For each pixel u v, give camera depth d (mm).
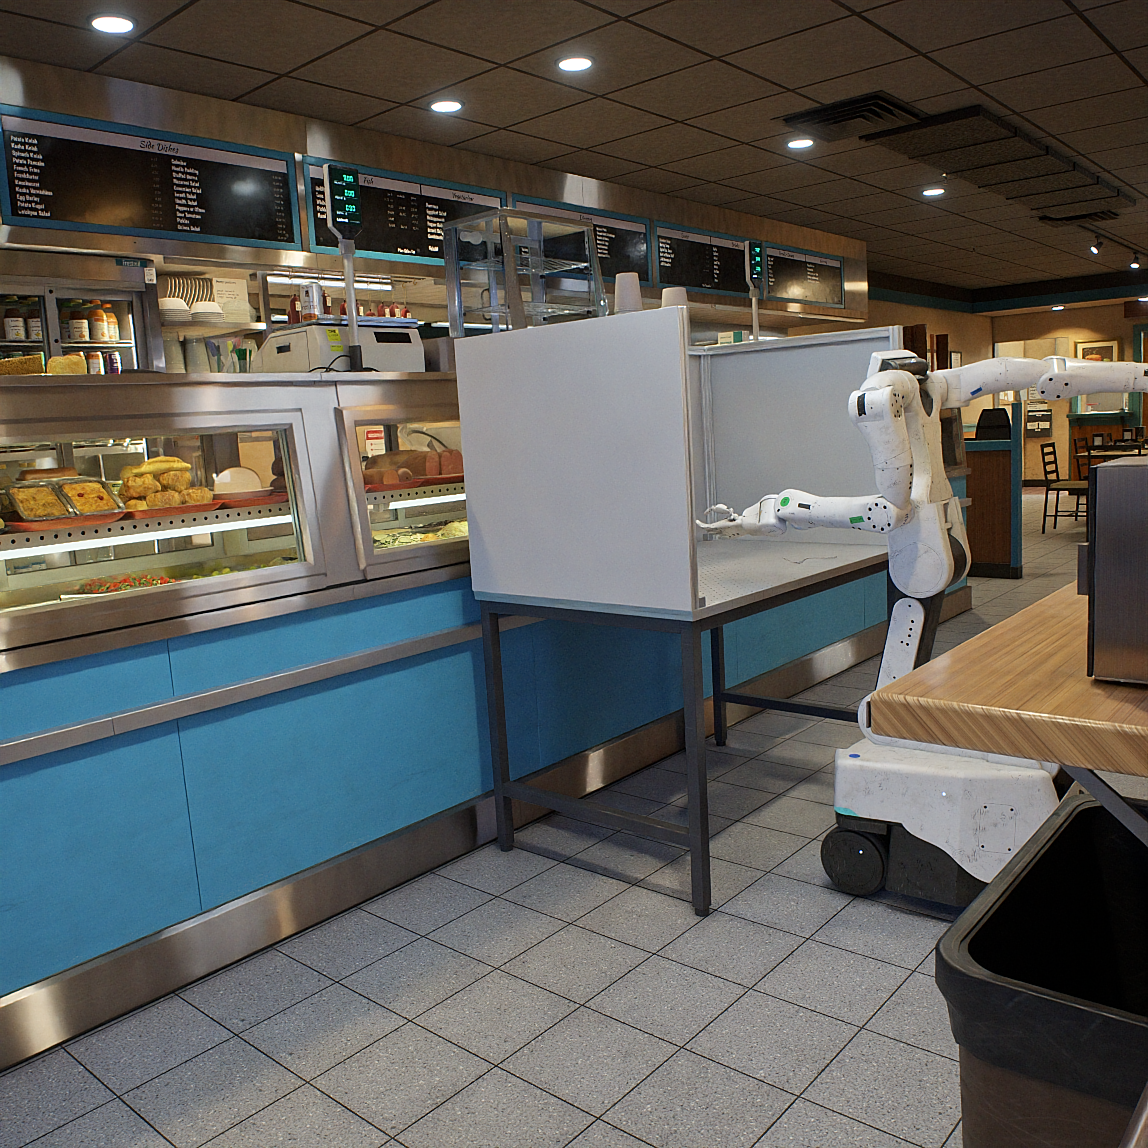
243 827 2506
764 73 4228
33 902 2124
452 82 4123
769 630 4419
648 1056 2010
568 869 2900
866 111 4789
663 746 3801
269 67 3811
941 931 2419
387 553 2794
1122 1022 797
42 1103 1946
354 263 4669
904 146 5366
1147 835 778
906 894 2491
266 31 3468
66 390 2176
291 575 2562
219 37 3488
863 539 3436
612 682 3599
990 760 2475
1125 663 755
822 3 3512
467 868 2946
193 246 4065
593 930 2537
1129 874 1239
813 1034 2047
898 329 3218
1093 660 775
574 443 2598
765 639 4397
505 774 3019
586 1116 1841
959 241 8901
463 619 3039
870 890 2588
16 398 2097
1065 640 918
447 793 3025
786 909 2583
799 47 3939
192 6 3218
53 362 2220
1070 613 1032
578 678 3457
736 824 3149
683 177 6013
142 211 3909
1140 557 738
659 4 3455
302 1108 1905
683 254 6654
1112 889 1253
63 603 2144
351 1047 2095
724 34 3765
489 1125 1831
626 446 2487
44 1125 1879
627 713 3675
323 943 2545
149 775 2312
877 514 2450
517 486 2757
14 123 3530
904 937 2404
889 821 2518
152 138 3923
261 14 3323
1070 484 9271
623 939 2484
